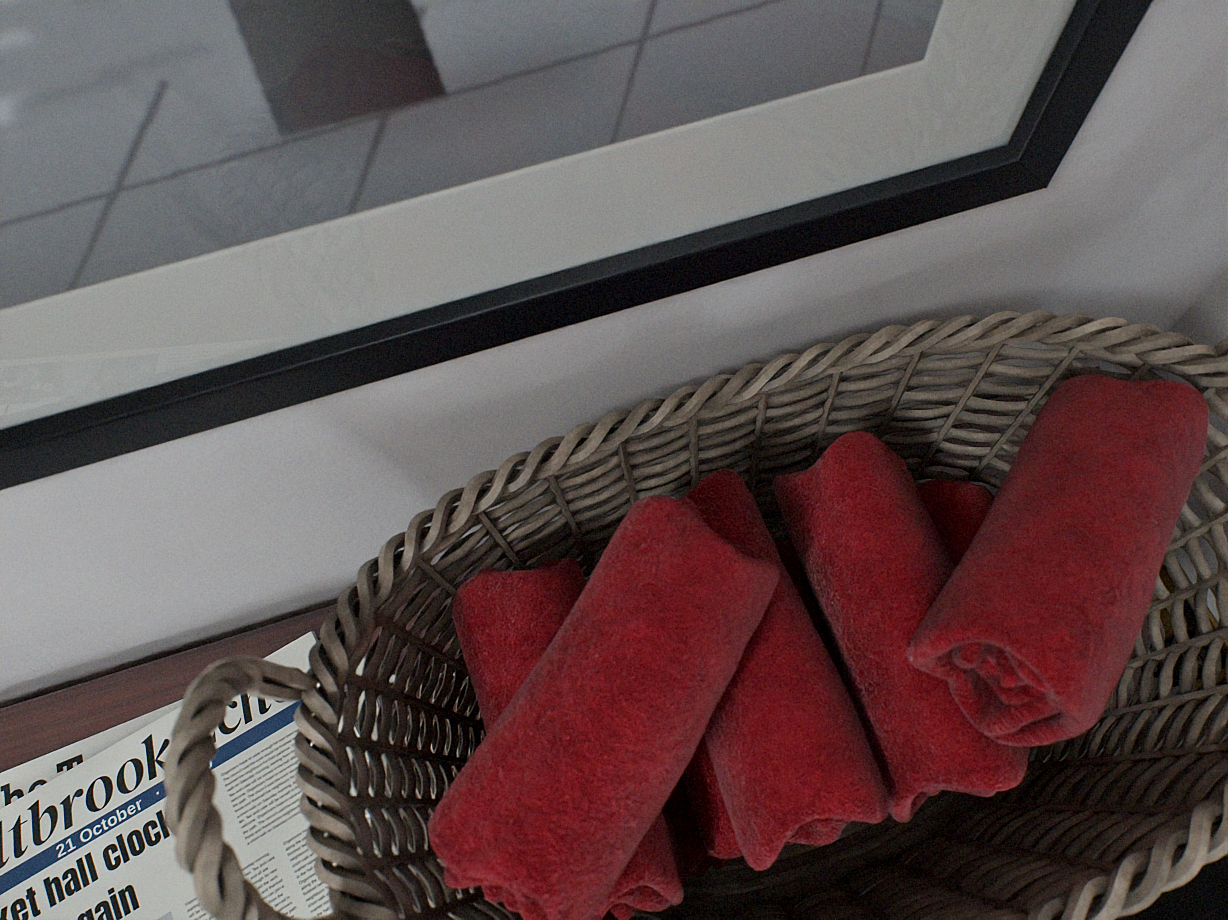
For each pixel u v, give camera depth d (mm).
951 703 413
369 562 451
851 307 580
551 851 334
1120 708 543
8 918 593
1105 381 445
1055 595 360
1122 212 581
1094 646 348
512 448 606
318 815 373
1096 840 444
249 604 698
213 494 538
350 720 425
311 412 495
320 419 504
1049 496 397
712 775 484
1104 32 378
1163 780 453
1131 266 656
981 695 401
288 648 668
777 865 589
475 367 506
